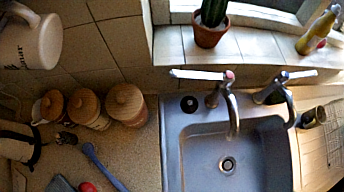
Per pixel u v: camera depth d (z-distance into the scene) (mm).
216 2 250
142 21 237
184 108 480
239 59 361
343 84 534
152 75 411
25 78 345
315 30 281
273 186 478
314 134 446
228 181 541
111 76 399
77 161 414
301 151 425
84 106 352
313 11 306
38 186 358
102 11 204
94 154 395
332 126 452
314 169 389
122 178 402
